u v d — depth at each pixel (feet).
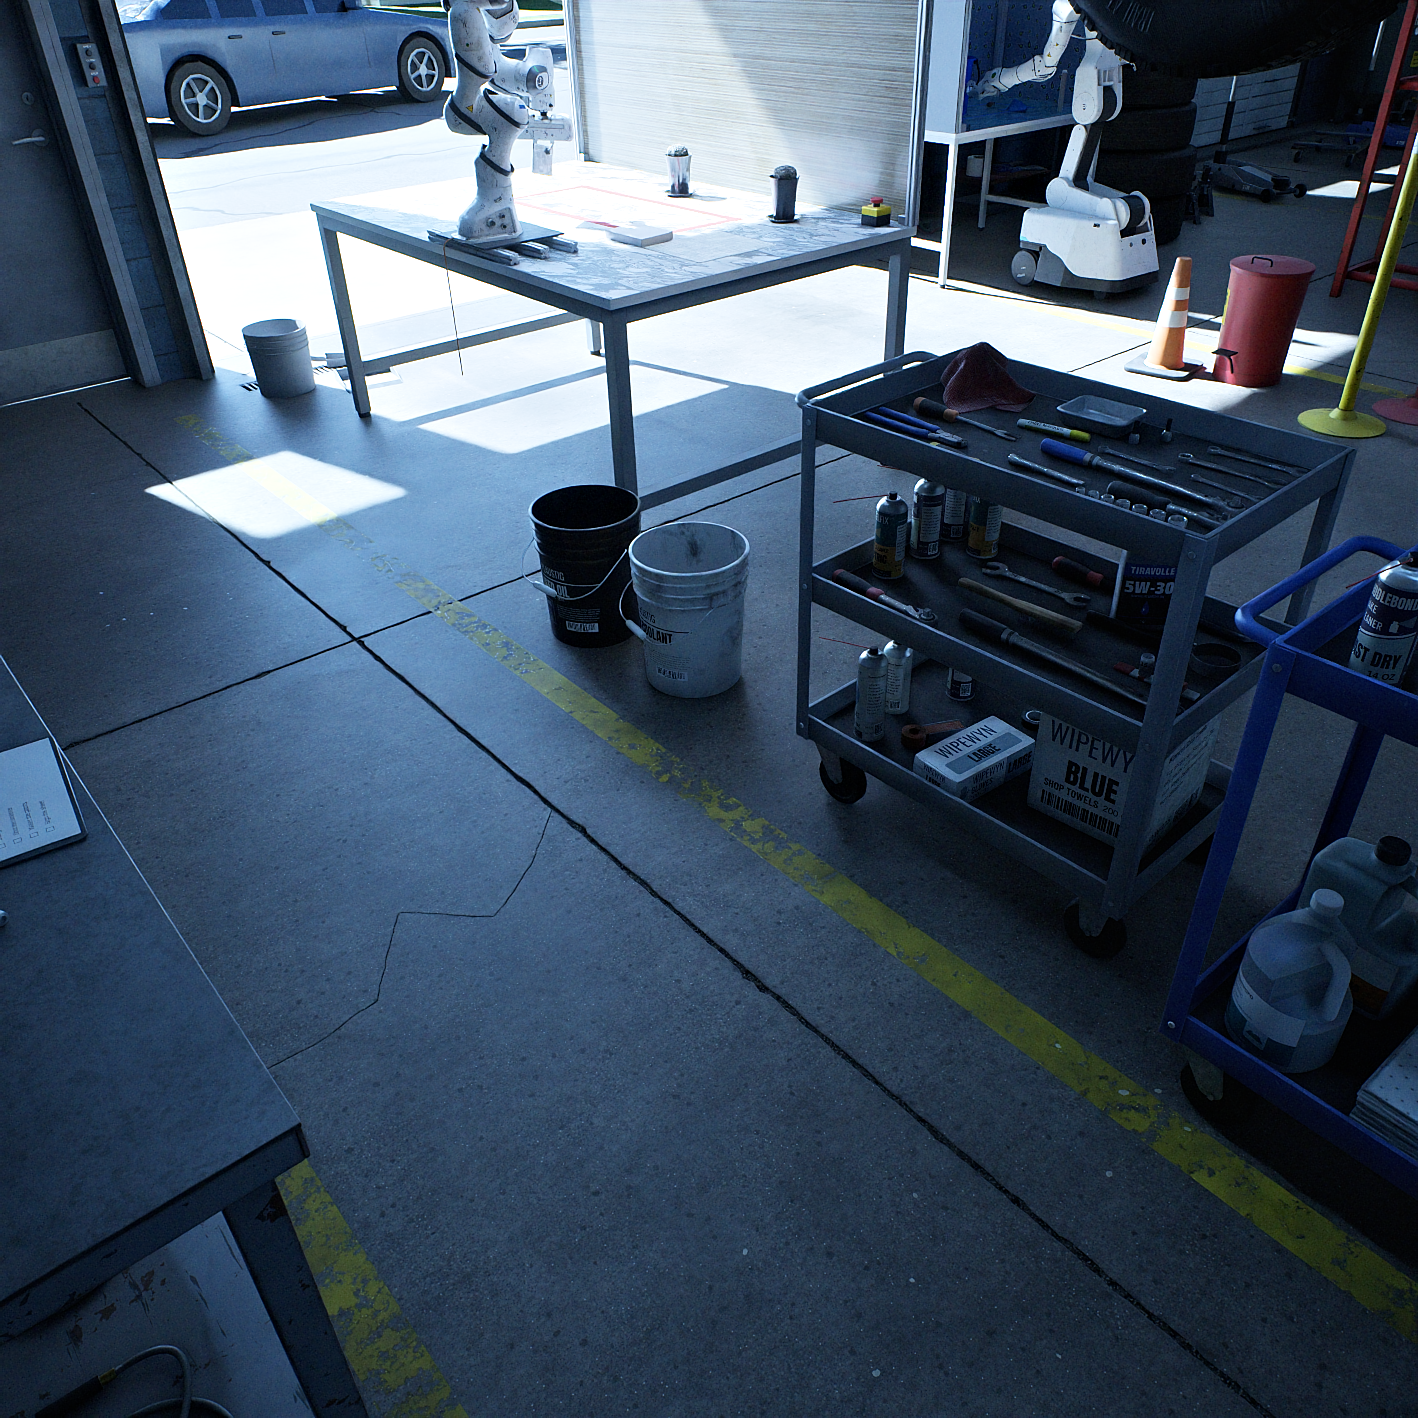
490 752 9.248
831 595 7.572
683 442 14.619
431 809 8.654
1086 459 6.506
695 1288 5.575
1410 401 14.756
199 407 16.144
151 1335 4.721
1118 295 19.679
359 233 13.555
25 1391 4.551
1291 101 33.401
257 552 12.319
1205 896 5.546
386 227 12.923
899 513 7.632
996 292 20.020
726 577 9.214
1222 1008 6.193
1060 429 6.920
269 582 11.743
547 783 8.882
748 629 10.732
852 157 12.676
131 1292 4.873
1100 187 19.548
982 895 7.754
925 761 7.678
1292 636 4.828
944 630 7.315
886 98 12.046
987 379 7.464
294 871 8.120
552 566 10.116
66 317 16.361
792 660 10.266
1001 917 7.580
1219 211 24.881
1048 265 19.608
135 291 16.318
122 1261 2.819
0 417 16.004
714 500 13.135
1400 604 4.486
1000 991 7.060
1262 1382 5.157
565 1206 5.948
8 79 14.827
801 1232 5.799
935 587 7.784
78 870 3.839
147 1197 2.837
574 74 15.639
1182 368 16.273
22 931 3.609
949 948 7.365
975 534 8.049
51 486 13.942
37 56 14.764
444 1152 6.228
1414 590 4.442
